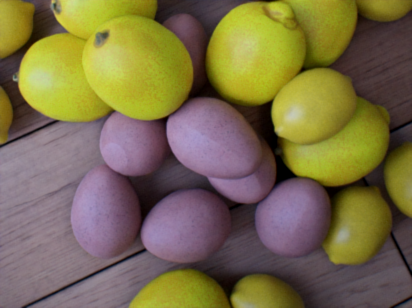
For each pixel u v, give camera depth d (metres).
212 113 0.396
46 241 0.472
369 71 0.502
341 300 0.471
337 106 0.389
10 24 0.451
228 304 0.424
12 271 0.468
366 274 0.475
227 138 0.387
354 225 0.432
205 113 0.397
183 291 0.412
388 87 0.500
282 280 0.473
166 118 0.446
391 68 0.503
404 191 0.440
